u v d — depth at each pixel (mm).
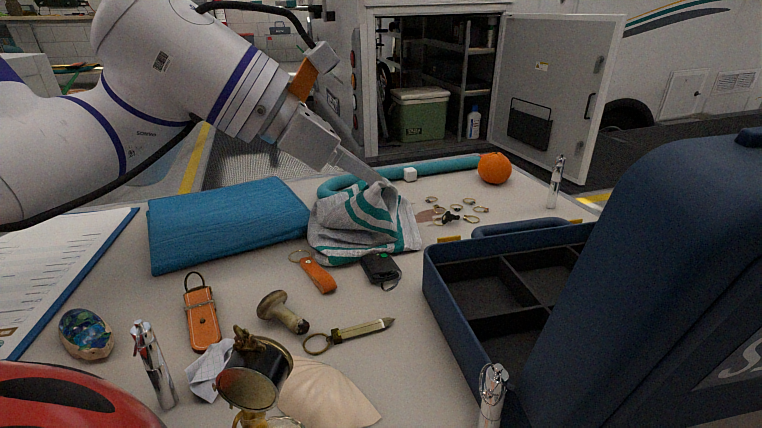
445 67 3240
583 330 177
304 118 425
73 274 478
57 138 357
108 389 241
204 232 544
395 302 429
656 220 134
